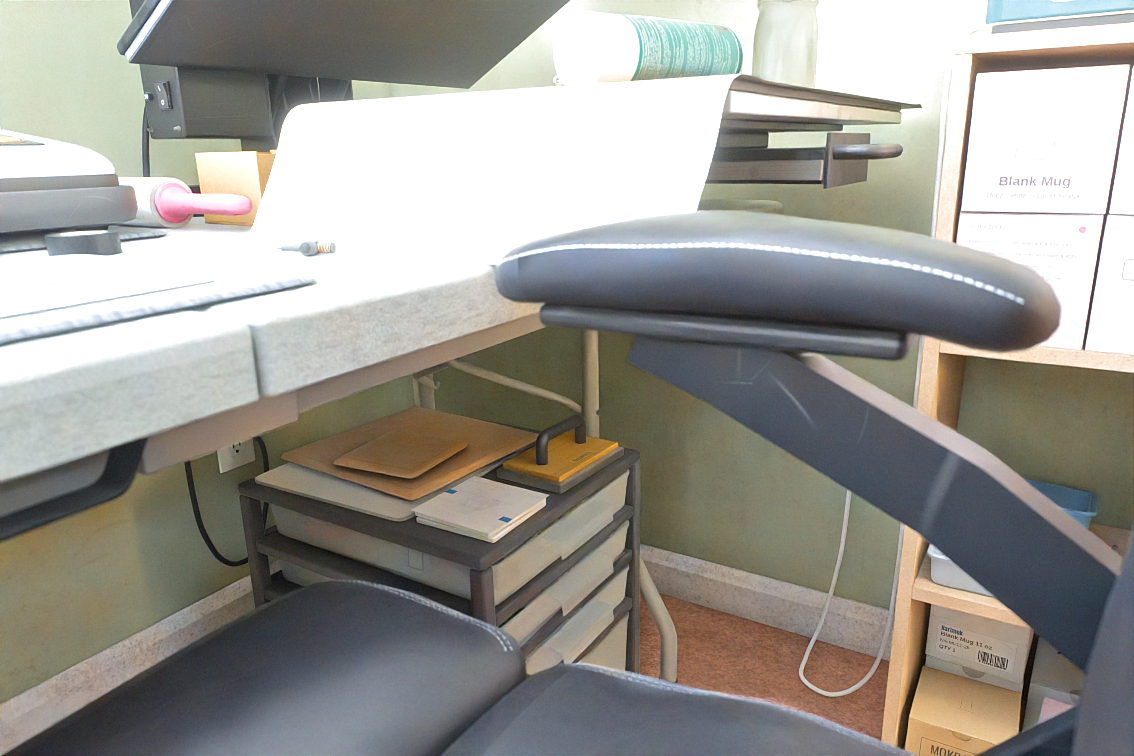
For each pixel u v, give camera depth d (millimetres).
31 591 1138
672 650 1198
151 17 853
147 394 368
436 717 416
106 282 481
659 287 413
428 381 1314
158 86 999
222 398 401
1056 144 764
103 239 666
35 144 750
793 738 380
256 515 1043
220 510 1384
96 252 663
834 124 950
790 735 382
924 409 882
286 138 748
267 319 419
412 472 969
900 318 363
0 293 450
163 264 561
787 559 1380
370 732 393
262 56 1000
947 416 1018
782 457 1338
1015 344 351
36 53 1053
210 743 371
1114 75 729
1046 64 911
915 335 401
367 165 688
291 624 480
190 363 384
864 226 402
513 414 1626
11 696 1134
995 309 345
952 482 397
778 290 384
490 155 620
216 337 394
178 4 839
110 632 1245
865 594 1320
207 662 447
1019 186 788
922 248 366
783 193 1229
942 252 363
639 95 563
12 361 330
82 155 760
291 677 420
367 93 1538
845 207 1186
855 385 419
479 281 563
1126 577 223
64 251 655
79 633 1204
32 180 718
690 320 428
